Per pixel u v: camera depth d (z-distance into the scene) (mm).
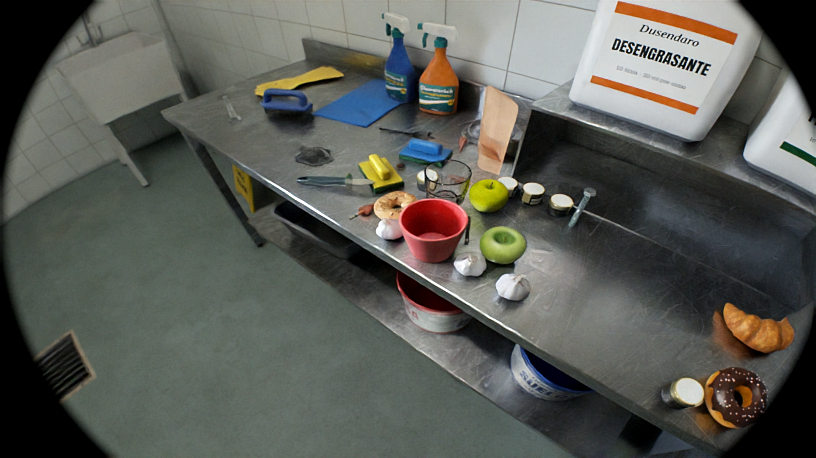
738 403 416
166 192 2005
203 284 1534
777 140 424
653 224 666
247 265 1612
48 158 1919
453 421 1129
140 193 2004
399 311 1201
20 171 1796
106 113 1640
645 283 574
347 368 1266
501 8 768
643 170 792
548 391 865
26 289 1478
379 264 1347
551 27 729
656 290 563
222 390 1196
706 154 508
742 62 397
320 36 1226
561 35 728
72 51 1683
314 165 821
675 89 479
